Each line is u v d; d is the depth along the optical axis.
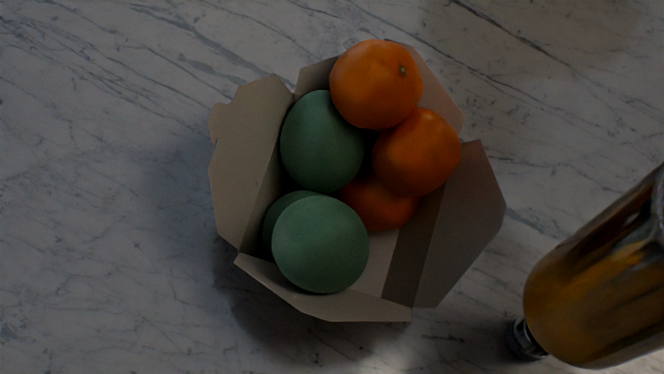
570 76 0.738
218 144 0.596
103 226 0.698
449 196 0.631
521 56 0.745
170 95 0.735
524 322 0.623
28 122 0.728
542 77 0.738
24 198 0.707
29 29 0.757
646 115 0.726
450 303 0.676
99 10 0.762
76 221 0.700
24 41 0.753
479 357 0.663
